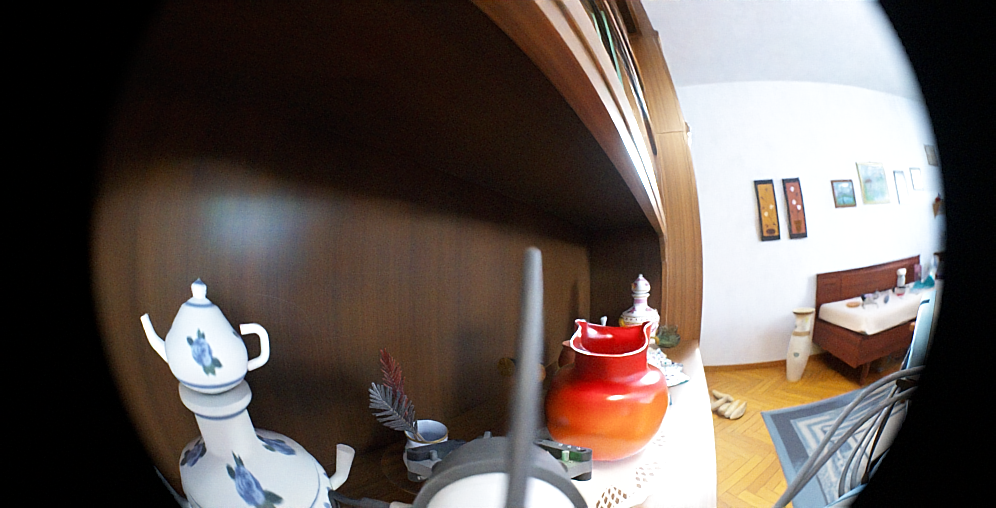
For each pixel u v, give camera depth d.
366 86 0.203
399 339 0.349
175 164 0.103
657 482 0.205
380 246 0.339
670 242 0.924
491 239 0.546
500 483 0.069
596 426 0.252
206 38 0.064
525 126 0.299
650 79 1.005
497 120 0.285
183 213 0.118
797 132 1.416
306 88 0.183
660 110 0.978
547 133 0.314
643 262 0.955
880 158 0.715
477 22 0.147
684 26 1.351
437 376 0.397
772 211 1.572
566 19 0.114
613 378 0.289
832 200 1.197
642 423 0.245
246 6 0.067
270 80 0.153
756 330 1.557
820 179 1.282
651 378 0.289
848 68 0.708
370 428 0.277
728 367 1.627
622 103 0.211
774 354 1.409
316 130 0.258
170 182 0.100
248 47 0.103
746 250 1.708
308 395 0.219
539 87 0.225
